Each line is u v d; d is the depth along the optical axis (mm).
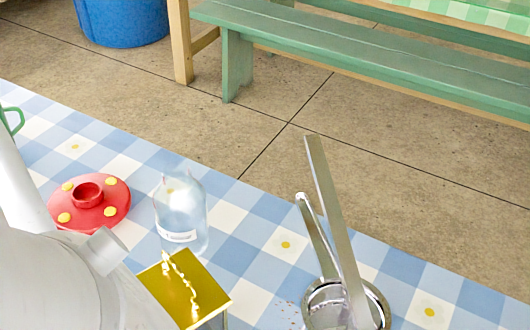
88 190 857
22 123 976
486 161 2118
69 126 1042
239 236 828
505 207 1919
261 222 852
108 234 226
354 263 587
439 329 707
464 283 766
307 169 2061
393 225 1839
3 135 449
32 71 2591
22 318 144
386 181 2015
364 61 1874
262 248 810
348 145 2183
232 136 2216
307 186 1986
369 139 2217
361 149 2168
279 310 725
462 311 730
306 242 821
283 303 734
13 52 2733
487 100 1718
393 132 2258
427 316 722
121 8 2620
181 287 586
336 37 2006
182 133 2226
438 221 1858
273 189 1970
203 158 2102
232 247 810
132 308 273
